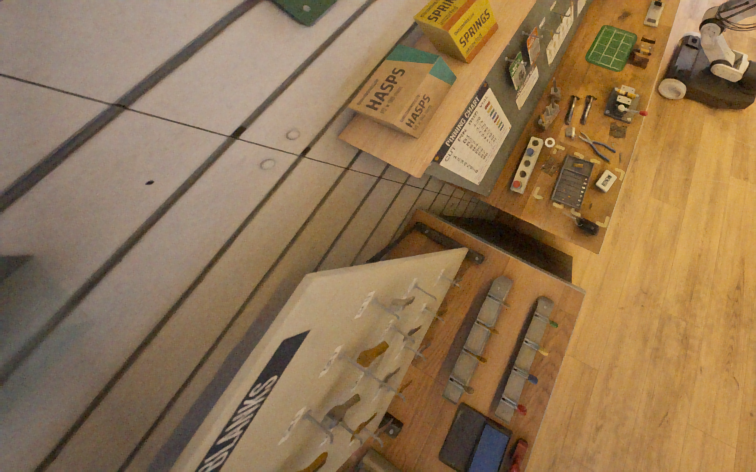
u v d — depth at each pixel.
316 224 0.493
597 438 1.157
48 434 0.263
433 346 0.637
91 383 0.282
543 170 0.867
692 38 1.904
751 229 1.526
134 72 0.246
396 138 0.465
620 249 1.509
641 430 1.163
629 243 1.521
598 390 1.233
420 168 0.440
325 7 0.370
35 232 0.222
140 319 0.305
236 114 0.330
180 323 0.343
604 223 0.789
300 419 0.328
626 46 1.086
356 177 0.545
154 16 0.246
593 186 0.841
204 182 0.322
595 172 0.861
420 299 0.541
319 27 0.386
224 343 0.404
